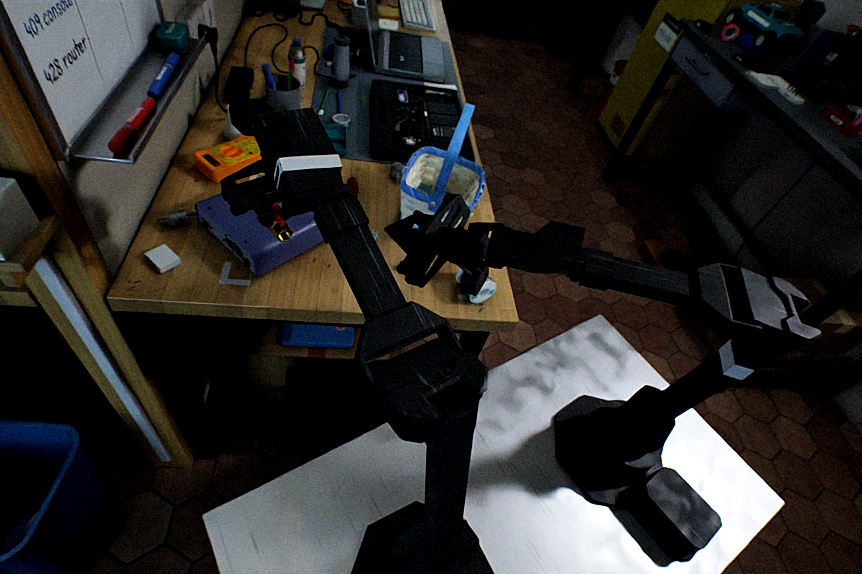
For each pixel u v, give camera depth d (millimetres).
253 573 656
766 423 1792
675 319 2080
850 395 1867
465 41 3779
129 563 1178
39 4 543
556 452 847
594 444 806
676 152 2715
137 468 1321
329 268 877
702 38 1979
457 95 1358
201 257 843
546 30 3940
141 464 1329
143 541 1211
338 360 1354
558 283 2104
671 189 2807
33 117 567
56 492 929
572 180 2684
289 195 475
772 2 2119
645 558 757
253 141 1045
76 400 1418
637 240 2414
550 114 3183
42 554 928
